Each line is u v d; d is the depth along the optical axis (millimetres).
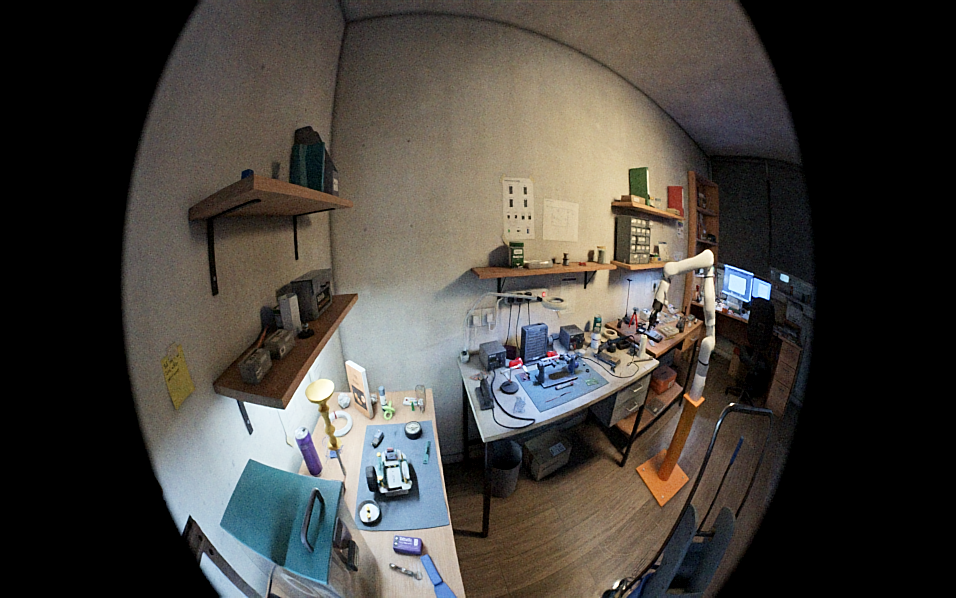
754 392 875
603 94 1352
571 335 1341
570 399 953
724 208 1730
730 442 739
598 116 1370
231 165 307
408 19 993
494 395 1032
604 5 725
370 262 1205
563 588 612
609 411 1040
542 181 1351
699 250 2002
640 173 1368
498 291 1390
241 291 388
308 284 584
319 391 488
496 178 1287
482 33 1108
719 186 1763
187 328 171
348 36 924
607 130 1404
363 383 784
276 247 584
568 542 861
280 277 611
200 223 216
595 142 1395
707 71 625
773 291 789
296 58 508
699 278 2094
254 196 261
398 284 1259
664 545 306
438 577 318
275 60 382
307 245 839
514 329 1462
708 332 814
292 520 193
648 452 1232
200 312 220
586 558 729
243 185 216
